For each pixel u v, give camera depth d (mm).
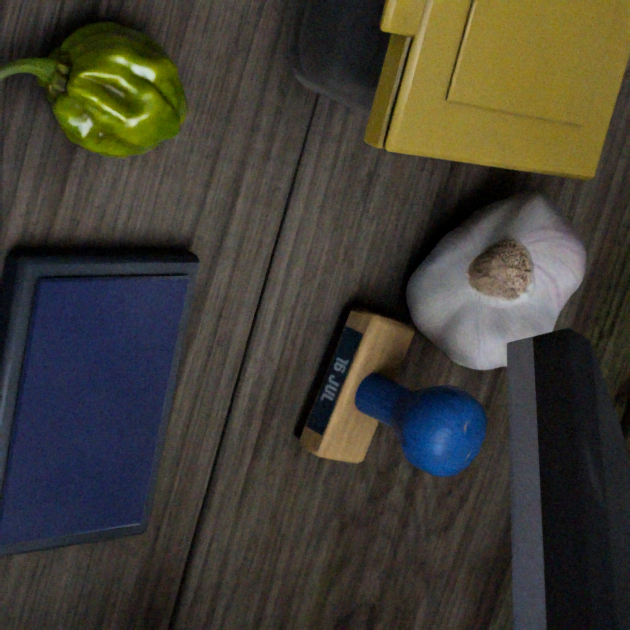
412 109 444
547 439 151
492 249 551
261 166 503
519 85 472
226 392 528
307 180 520
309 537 588
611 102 512
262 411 544
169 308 479
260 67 487
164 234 483
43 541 478
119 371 473
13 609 493
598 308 713
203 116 478
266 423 548
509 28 460
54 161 444
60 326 451
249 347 532
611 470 154
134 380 479
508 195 601
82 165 451
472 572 677
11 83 424
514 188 602
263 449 552
